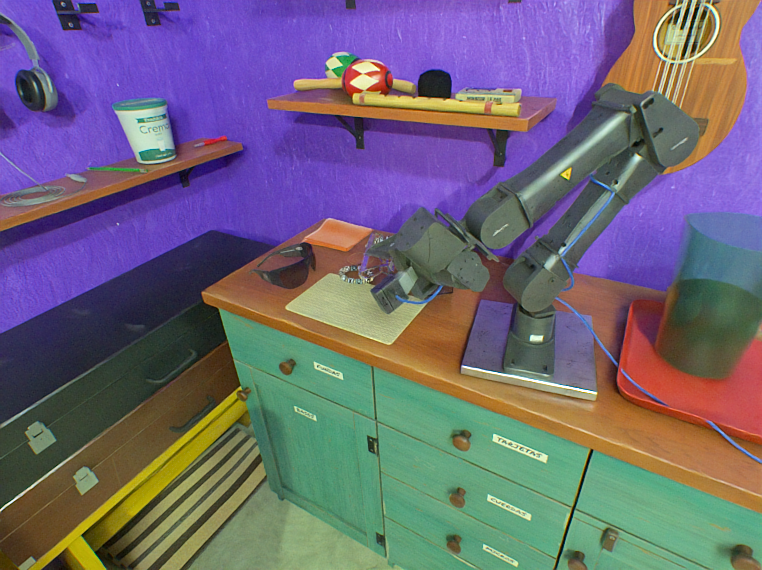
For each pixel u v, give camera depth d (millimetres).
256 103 1236
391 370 770
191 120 1279
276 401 1092
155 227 1262
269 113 1230
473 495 857
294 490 1294
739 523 592
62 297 1096
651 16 655
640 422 632
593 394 658
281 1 1051
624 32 758
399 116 820
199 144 1217
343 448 1037
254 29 1125
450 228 630
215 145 1233
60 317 1001
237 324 995
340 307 891
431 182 1078
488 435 755
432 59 939
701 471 565
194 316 1036
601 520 720
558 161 579
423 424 830
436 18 896
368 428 930
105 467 928
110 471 940
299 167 1269
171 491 1402
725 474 561
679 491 615
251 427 1662
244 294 953
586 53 799
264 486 1455
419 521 1005
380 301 655
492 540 896
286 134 1235
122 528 1305
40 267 1039
